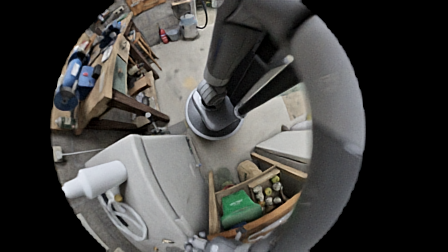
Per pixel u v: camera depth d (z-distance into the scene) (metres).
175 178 0.426
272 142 0.860
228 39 0.113
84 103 0.218
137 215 0.212
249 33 0.098
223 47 0.134
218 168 1.064
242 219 0.335
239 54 0.145
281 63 0.175
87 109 0.215
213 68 0.212
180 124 1.081
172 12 0.691
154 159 0.329
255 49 0.169
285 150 0.563
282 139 0.791
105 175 0.145
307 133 0.575
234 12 0.057
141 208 0.223
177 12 0.720
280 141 0.772
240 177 0.957
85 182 0.077
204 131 0.825
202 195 0.704
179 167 0.534
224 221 0.336
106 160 0.233
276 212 0.224
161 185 0.296
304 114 1.100
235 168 1.063
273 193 0.554
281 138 0.831
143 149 0.282
